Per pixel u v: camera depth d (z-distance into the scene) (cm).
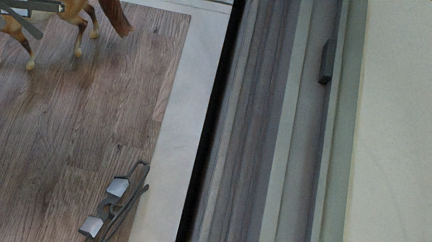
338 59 35.1
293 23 38.8
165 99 53.0
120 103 52.9
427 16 47.7
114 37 56.4
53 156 50.5
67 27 57.0
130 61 55.0
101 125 51.9
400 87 44.0
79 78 54.2
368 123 41.9
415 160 41.6
